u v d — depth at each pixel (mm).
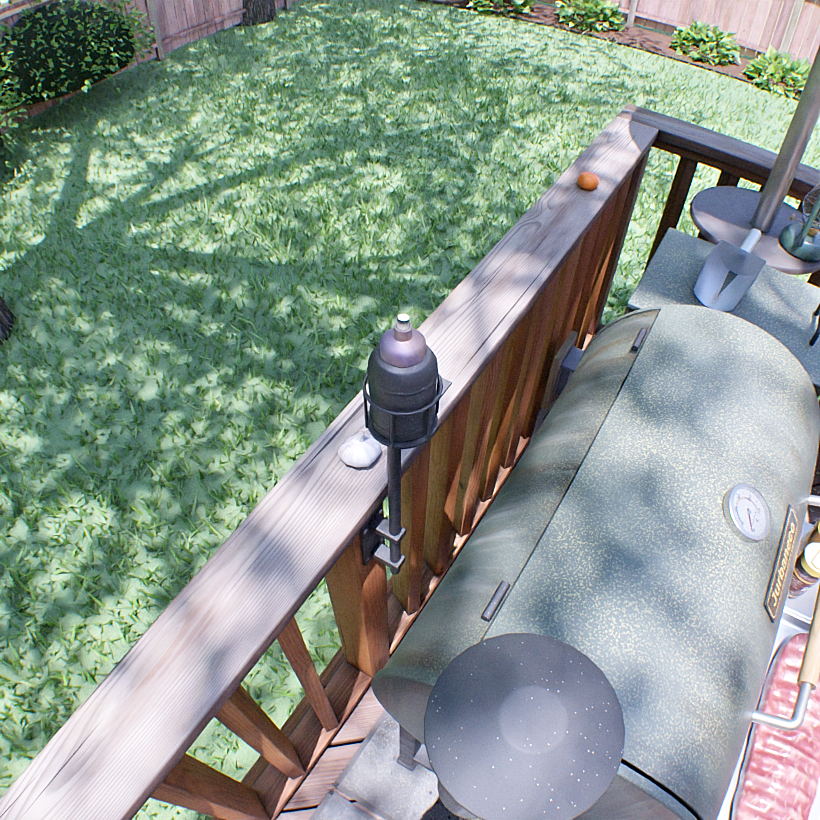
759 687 688
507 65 6272
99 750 659
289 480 924
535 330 1573
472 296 1202
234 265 3845
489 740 336
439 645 696
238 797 1147
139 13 5743
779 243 1469
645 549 689
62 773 636
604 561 685
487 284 1227
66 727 673
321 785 1489
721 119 5624
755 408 840
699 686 605
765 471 787
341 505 898
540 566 706
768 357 909
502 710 344
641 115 1812
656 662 606
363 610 1226
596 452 816
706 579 673
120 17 5232
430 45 6651
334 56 6358
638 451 792
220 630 770
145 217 4199
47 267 3852
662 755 555
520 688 353
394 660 751
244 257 3933
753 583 699
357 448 910
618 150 1637
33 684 2163
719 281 1132
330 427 990
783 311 1084
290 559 840
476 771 332
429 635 727
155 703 703
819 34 6370
